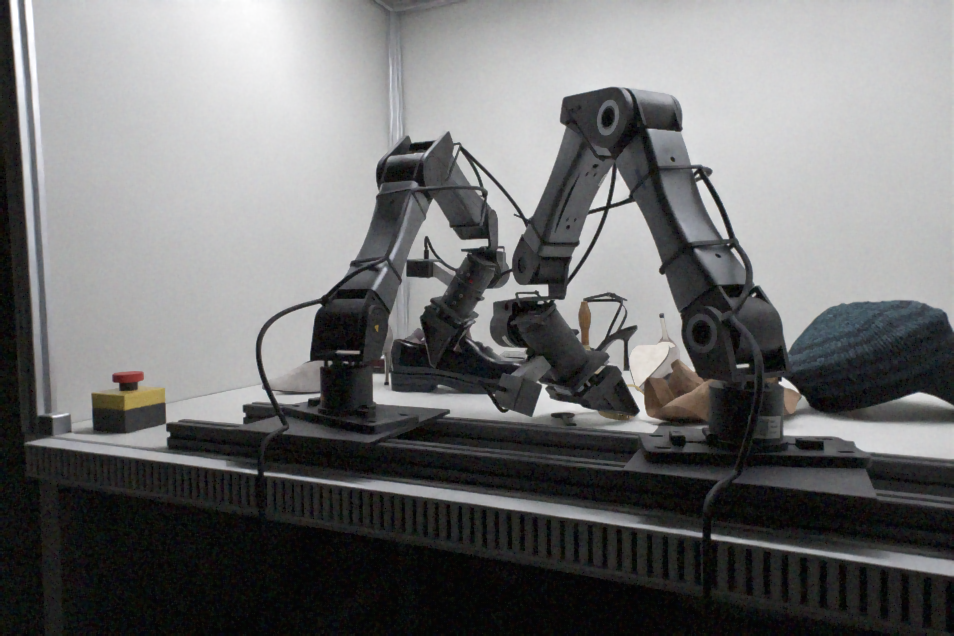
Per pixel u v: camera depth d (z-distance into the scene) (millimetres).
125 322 1087
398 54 1786
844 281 1383
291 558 2332
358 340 795
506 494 635
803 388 998
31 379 934
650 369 1208
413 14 1772
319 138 1530
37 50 963
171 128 1165
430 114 1768
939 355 908
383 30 1769
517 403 877
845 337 932
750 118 1439
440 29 1741
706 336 624
